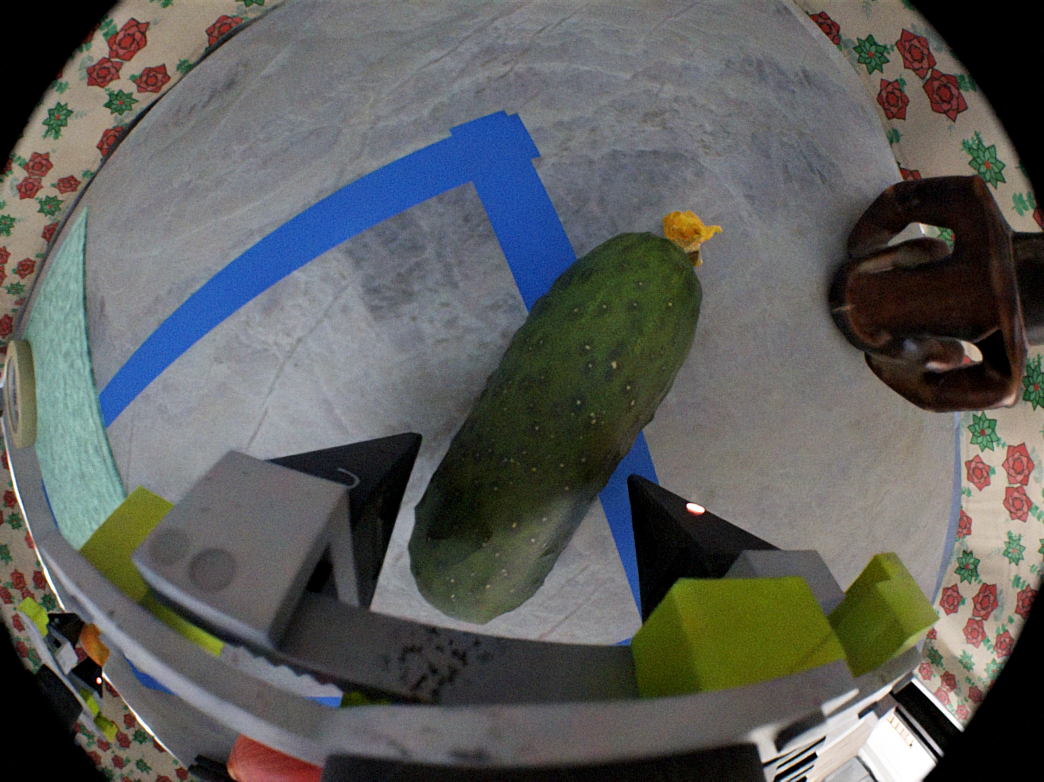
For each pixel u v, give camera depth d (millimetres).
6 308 120
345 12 120
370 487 70
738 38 117
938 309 70
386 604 151
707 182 129
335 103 128
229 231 136
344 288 138
